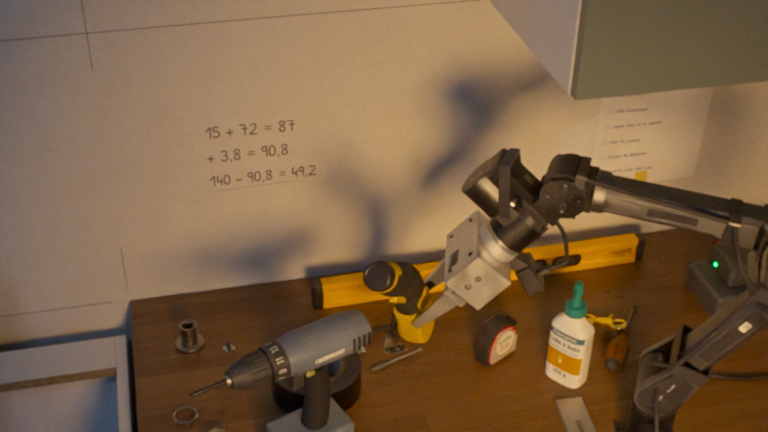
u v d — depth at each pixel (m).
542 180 1.327
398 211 1.785
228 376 1.295
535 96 1.718
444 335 1.689
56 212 1.634
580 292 1.507
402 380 1.599
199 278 1.768
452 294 1.355
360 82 1.629
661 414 1.399
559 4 1.321
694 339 1.359
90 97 1.539
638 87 1.325
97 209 1.648
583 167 1.267
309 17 1.549
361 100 1.648
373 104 1.657
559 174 1.263
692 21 1.288
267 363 1.303
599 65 1.293
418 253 1.846
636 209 1.260
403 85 1.650
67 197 1.624
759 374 1.615
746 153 1.892
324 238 1.781
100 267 1.710
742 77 1.354
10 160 1.566
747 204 1.253
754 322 1.298
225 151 1.642
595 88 1.311
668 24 1.282
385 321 1.717
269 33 1.548
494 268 1.321
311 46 1.576
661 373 1.371
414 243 1.832
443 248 1.853
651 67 1.312
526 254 1.386
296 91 1.612
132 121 1.577
